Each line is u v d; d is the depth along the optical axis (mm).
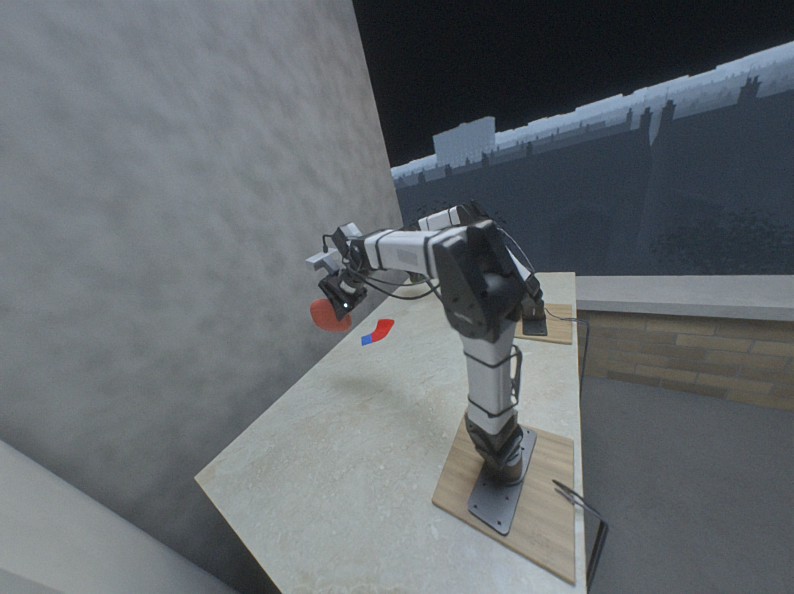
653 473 1030
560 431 514
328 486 533
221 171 743
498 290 282
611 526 927
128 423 605
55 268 507
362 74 1226
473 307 269
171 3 633
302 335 1008
